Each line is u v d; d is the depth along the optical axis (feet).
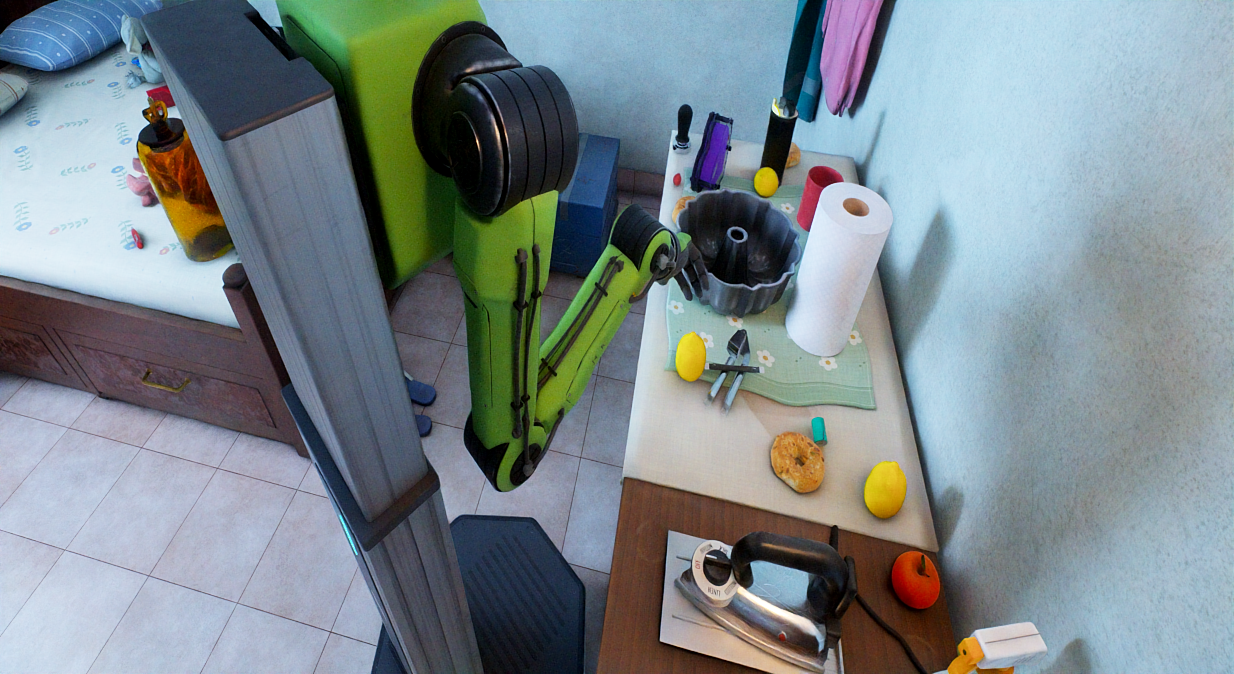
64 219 5.869
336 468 2.385
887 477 2.747
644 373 3.457
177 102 1.753
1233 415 1.504
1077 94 2.256
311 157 1.468
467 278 1.797
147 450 6.222
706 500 2.983
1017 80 2.681
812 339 3.496
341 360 1.808
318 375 1.767
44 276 5.617
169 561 5.482
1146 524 1.723
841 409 3.307
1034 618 2.149
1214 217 1.622
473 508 5.862
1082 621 1.921
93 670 4.897
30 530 5.650
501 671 4.153
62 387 6.724
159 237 5.661
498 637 4.290
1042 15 2.546
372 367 1.914
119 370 6.088
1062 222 2.254
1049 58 2.460
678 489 3.016
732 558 2.386
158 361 5.823
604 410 6.635
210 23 1.661
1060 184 2.293
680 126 4.829
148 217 5.854
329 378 1.803
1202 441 1.580
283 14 1.824
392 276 1.999
